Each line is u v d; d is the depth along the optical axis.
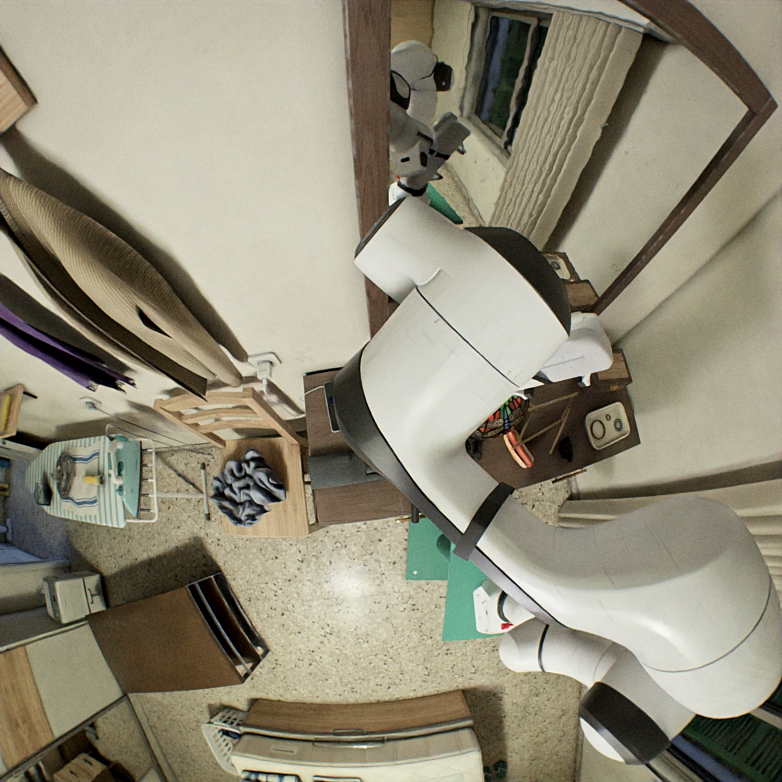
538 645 0.319
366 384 0.182
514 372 0.159
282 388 1.008
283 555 1.466
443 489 0.170
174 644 0.844
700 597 0.062
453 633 0.639
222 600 1.200
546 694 1.079
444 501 0.168
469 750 0.621
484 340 0.149
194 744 0.756
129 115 0.135
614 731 0.074
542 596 0.126
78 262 0.201
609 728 0.078
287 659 1.215
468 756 0.592
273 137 0.248
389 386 0.173
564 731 0.900
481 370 0.156
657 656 0.068
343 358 0.877
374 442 0.180
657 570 0.086
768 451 0.356
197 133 0.202
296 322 0.656
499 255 0.140
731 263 0.422
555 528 0.169
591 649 0.232
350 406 0.186
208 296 0.493
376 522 1.552
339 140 0.276
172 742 0.711
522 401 0.678
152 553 1.375
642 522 0.119
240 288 0.501
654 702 0.074
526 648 0.328
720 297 0.502
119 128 0.141
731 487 0.452
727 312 0.487
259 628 1.282
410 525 1.538
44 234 0.146
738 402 0.482
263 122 0.223
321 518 0.769
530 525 0.164
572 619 0.111
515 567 0.140
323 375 0.906
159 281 0.376
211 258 0.408
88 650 0.739
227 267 0.440
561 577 0.122
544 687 1.107
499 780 0.742
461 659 1.245
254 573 1.413
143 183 0.227
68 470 0.688
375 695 1.143
